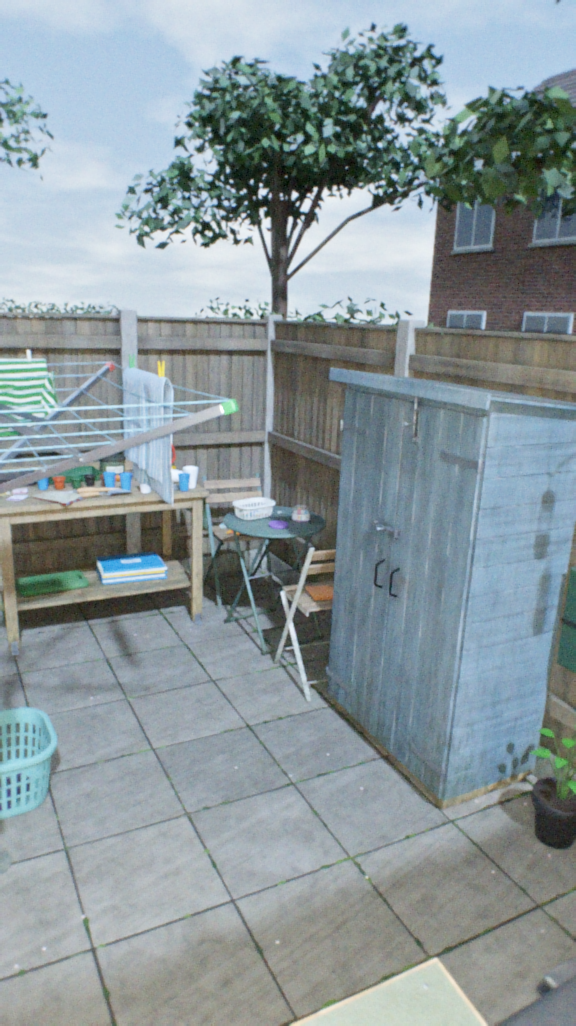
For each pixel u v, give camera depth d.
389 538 2.800
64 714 3.264
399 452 2.684
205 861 2.412
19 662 3.723
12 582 3.727
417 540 2.634
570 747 2.771
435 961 0.843
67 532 4.550
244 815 2.649
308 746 3.099
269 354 4.802
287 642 4.089
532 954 2.083
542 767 2.889
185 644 4.013
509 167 5.262
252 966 2.017
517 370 2.786
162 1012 1.864
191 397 4.688
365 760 3.015
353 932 2.145
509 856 2.483
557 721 2.822
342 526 3.123
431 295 16.184
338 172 10.928
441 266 15.770
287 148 8.979
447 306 15.724
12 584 3.730
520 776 2.837
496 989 1.965
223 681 3.623
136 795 2.732
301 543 4.639
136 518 4.681
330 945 2.096
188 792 2.764
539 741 2.924
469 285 15.019
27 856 2.393
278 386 4.830
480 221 14.464
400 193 9.868
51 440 1.837
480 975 2.010
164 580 4.329
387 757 3.036
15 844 2.445
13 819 2.568
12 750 2.837
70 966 1.988
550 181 5.336
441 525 2.497
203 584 4.890
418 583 2.653
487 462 2.288
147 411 2.269
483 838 2.570
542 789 2.584
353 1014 0.773
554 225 12.770
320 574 4.529
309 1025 0.758
